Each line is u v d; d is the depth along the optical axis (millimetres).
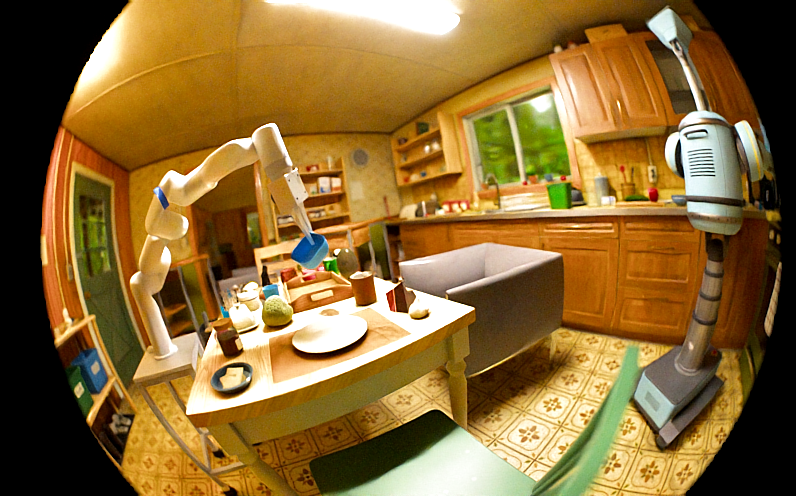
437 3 978
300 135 2945
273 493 476
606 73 964
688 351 411
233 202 6523
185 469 351
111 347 653
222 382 337
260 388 353
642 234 941
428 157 2991
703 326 353
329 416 437
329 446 843
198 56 749
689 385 319
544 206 1935
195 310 2146
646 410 470
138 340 1211
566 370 1100
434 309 675
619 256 1093
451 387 668
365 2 857
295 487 548
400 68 1827
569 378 1025
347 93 2142
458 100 2530
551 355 1149
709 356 327
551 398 934
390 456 442
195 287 2168
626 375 125
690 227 645
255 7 635
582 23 911
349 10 950
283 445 803
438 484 339
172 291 1945
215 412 259
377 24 1152
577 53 1070
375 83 2048
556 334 1134
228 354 452
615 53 824
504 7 968
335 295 843
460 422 687
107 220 943
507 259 1347
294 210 582
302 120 2520
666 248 785
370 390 499
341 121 2881
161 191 381
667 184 1007
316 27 1034
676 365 465
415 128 3274
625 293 1072
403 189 3832
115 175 1050
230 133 2123
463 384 662
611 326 1177
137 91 564
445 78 2110
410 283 1481
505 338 975
